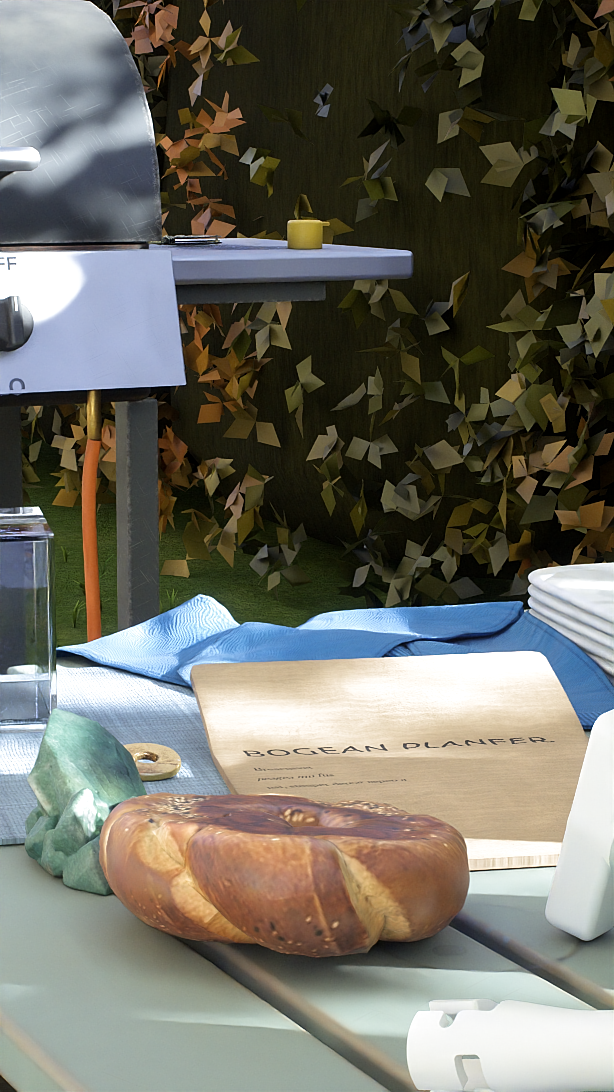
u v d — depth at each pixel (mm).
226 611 1115
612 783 685
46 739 794
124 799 787
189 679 1021
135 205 2174
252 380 5077
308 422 5105
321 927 657
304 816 725
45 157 2135
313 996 659
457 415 4395
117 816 719
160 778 872
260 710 924
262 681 945
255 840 662
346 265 2316
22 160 2053
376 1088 594
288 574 5058
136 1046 622
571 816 695
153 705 991
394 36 4651
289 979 672
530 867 778
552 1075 554
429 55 4558
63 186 2141
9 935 709
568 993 678
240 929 665
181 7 5600
